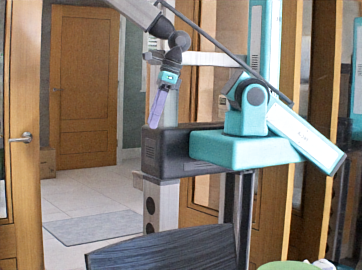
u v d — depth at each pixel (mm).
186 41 1455
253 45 1697
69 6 5584
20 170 1947
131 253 1177
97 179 5476
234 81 1491
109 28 5949
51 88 5594
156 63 1586
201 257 1303
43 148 5366
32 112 1952
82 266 3047
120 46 6129
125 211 4297
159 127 1583
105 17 5893
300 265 1174
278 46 1681
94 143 6034
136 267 1183
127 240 1182
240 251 1859
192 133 1585
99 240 3534
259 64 1678
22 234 1980
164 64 1466
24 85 1914
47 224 3801
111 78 6061
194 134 1574
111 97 6096
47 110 5967
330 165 1578
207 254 1312
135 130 6844
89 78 5879
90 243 3474
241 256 1866
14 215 1949
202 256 1305
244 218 1847
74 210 4255
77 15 5664
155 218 1636
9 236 1943
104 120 6079
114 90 6109
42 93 5894
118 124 6261
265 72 1664
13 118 1901
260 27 1662
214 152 1487
